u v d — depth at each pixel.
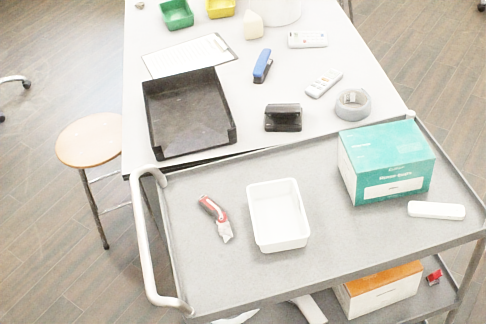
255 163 1.405
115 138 2.062
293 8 1.971
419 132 1.251
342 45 1.862
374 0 3.694
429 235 1.175
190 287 1.147
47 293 2.176
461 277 2.020
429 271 1.499
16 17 4.168
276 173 1.370
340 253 1.170
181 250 1.223
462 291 1.359
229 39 1.968
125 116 1.695
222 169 1.401
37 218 2.499
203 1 2.221
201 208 1.310
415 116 1.442
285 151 1.424
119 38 3.668
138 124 1.657
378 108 1.592
